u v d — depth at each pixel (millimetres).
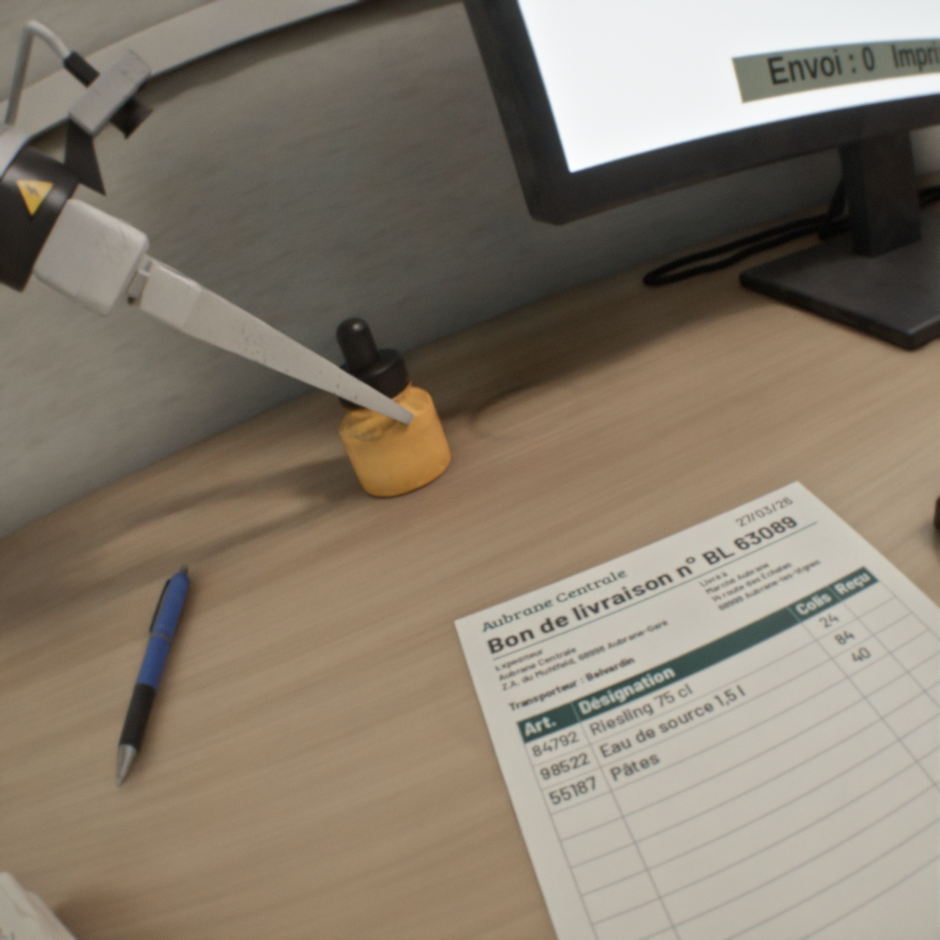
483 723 220
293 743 234
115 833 212
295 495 392
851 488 258
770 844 153
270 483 415
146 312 243
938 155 617
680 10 283
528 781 195
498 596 272
